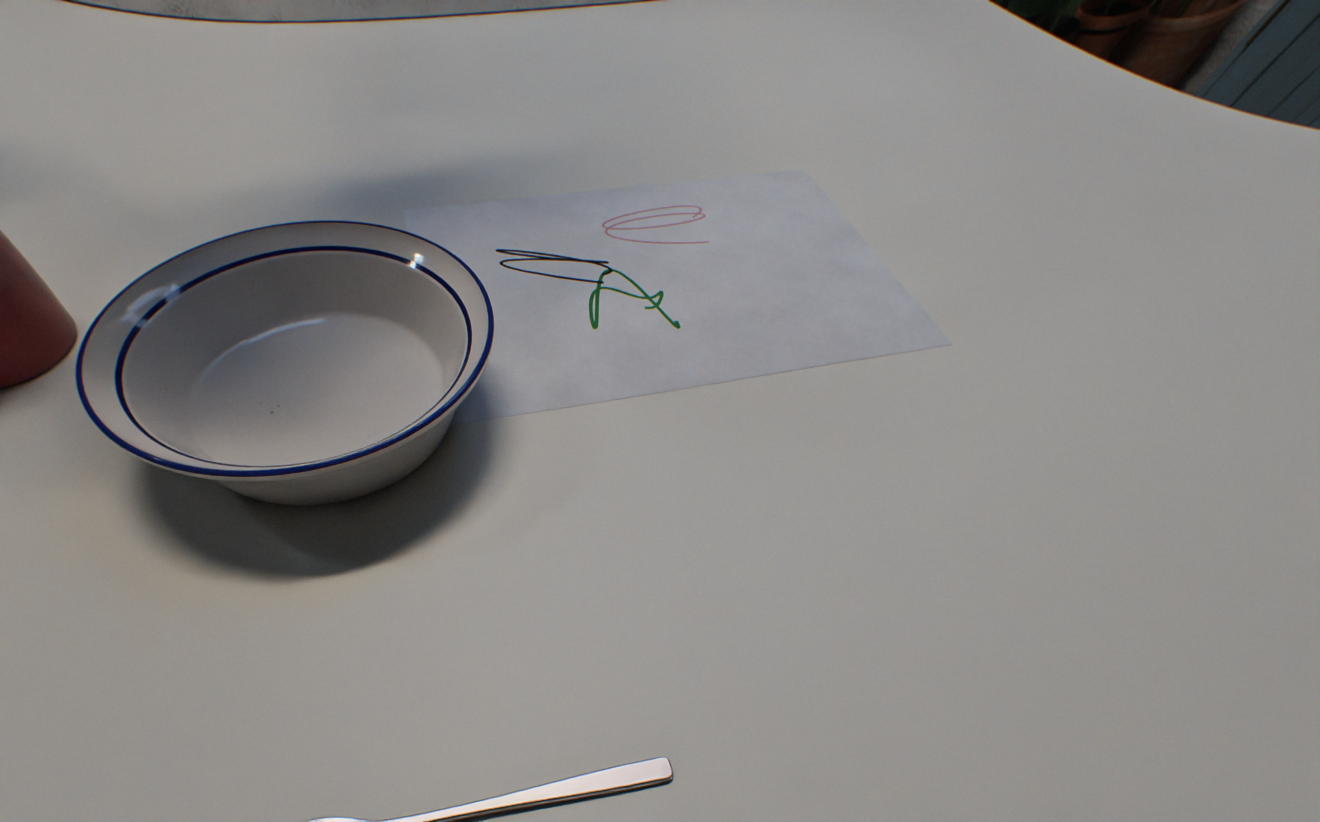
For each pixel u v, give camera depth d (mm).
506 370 374
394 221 454
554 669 273
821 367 384
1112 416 369
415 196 472
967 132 554
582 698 267
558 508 321
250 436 324
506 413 356
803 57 631
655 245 447
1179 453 354
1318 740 268
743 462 342
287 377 348
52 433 337
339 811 240
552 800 241
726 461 342
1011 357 394
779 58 628
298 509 316
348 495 312
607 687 270
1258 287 433
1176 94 574
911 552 313
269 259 356
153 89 543
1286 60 1429
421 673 271
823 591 299
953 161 527
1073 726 267
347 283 368
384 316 372
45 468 325
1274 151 516
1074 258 455
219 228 443
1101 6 1743
